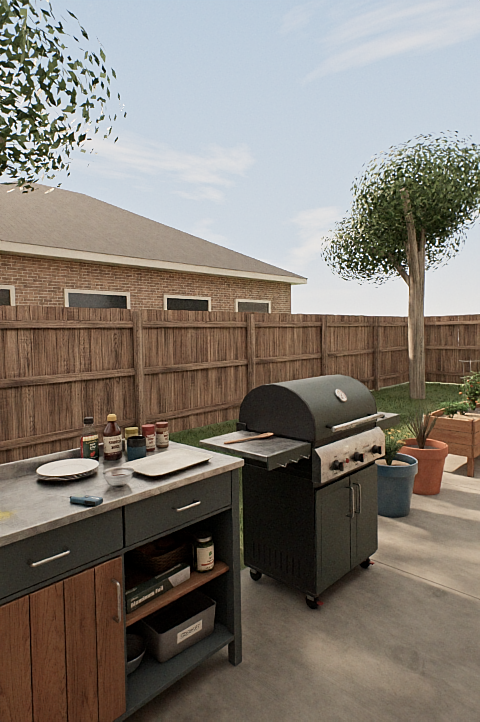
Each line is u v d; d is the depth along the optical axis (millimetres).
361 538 2656
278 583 2662
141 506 1634
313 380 2654
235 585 2000
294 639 2183
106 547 1537
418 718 1743
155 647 1860
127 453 1997
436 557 2938
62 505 1493
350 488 2495
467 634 2207
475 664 2014
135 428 2108
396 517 3556
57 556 1375
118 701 1590
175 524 1749
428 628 2252
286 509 2451
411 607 2419
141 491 1609
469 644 2138
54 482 1727
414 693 1859
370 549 2742
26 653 1357
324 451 2314
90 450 1947
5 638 1313
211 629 2016
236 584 2004
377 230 9355
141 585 1776
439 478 4022
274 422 2467
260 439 2388
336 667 2002
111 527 1549
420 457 3955
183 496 1773
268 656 2074
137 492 1599
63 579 1440
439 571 2770
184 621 1902
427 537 3218
